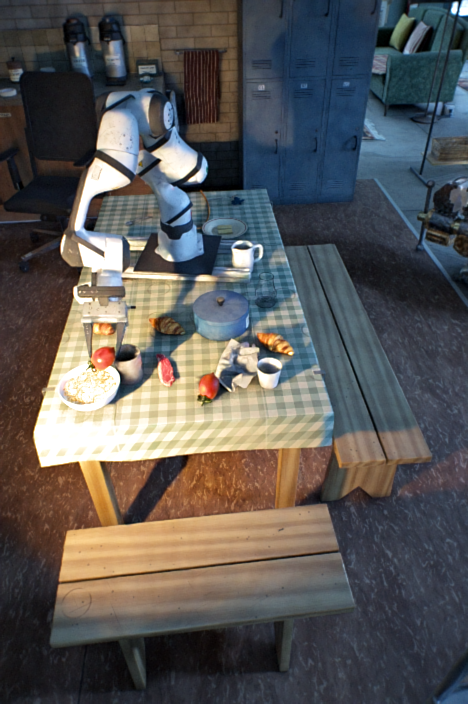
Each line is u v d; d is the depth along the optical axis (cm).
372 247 351.9
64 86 311.4
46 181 327.6
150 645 161.0
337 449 163.3
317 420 136.5
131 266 188.5
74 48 341.1
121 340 137.1
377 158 481.5
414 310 294.8
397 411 175.1
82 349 157.7
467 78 707.0
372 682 152.0
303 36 330.3
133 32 359.7
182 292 180.9
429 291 309.4
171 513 196.8
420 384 248.2
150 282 186.3
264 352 154.9
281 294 178.6
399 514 194.5
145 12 353.2
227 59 375.8
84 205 132.5
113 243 135.5
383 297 305.5
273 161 382.7
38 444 134.5
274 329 163.5
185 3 351.5
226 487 205.3
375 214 390.8
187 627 123.1
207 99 386.0
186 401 139.7
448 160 425.2
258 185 394.2
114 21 336.1
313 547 137.9
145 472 211.7
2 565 182.1
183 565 134.8
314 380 145.1
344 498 200.3
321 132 371.2
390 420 172.1
